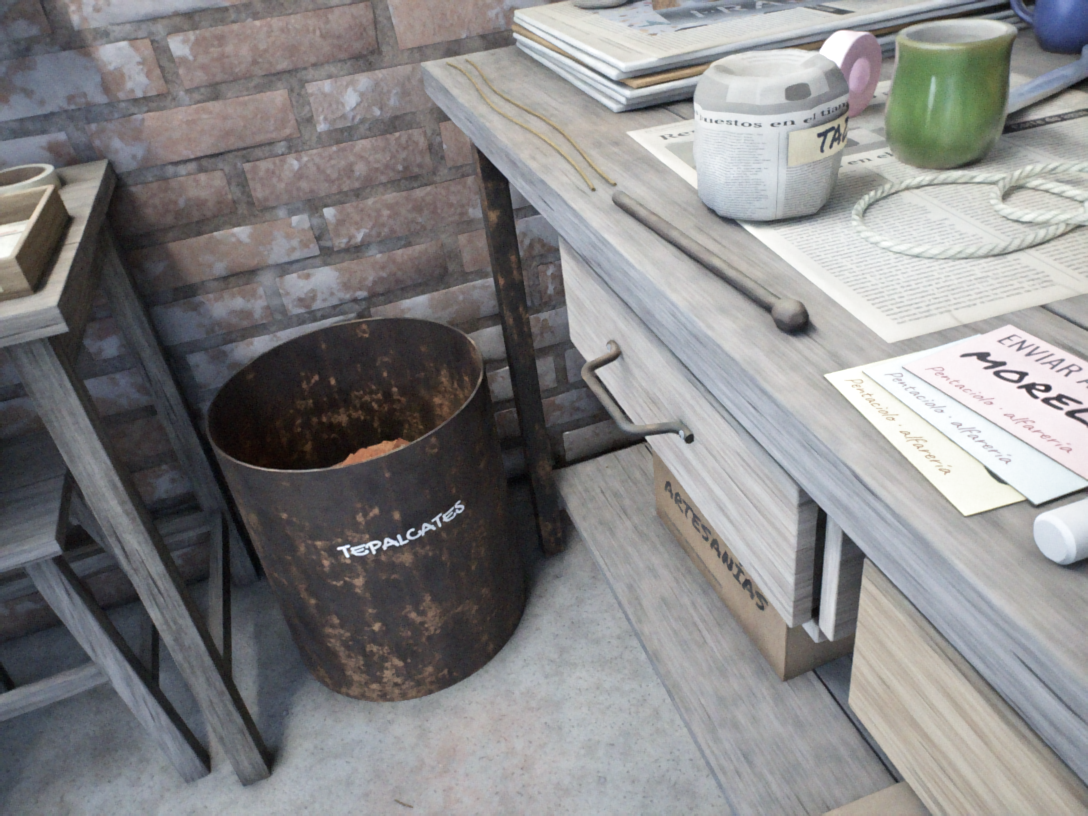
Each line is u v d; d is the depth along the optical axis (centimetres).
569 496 143.8
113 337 132.3
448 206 140.2
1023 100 70.4
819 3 93.0
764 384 42.5
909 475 35.7
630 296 57.9
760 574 57.2
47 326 80.3
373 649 125.7
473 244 144.9
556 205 69.1
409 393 148.1
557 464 175.4
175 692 138.5
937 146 61.3
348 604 120.5
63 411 87.7
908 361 42.3
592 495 143.4
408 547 117.0
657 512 137.2
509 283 125.0
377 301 144.4
